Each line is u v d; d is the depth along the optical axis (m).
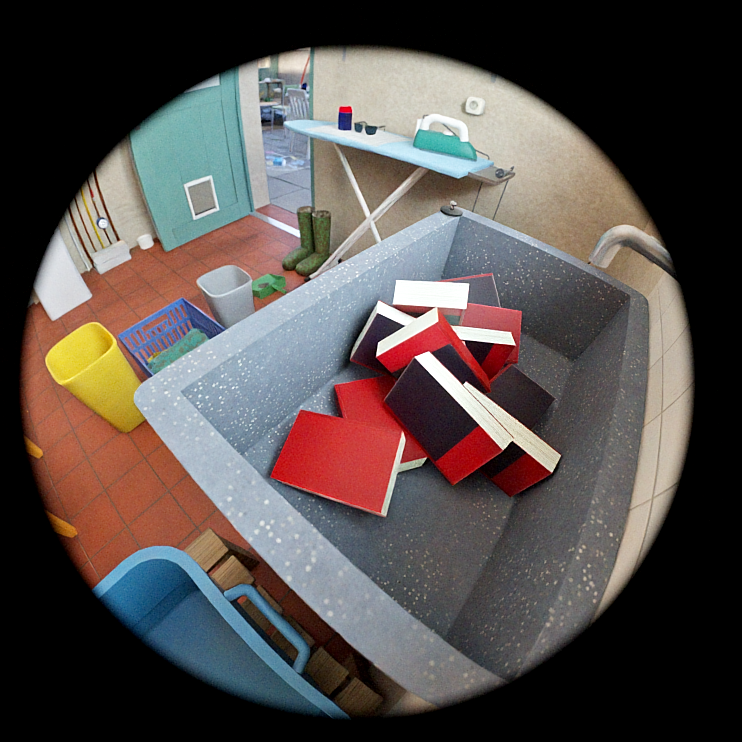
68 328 1.578
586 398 0.517
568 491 0.366
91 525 0.961
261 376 0.466
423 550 0.473
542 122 0.958
